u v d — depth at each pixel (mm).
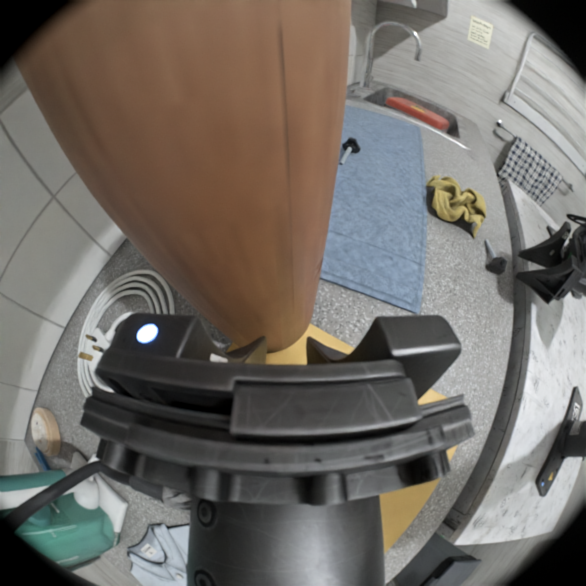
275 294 109
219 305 107
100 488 134
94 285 273
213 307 110
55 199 158
